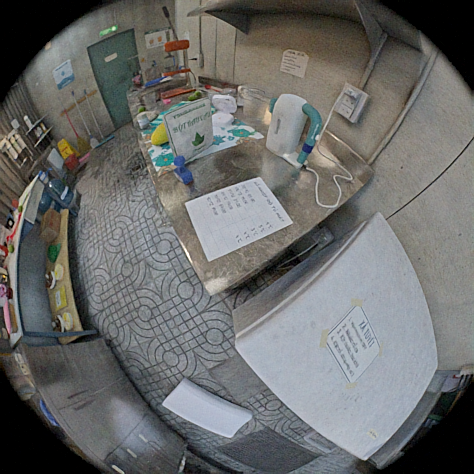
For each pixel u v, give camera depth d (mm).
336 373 203
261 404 708
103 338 792
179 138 311
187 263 1136
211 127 363
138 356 795
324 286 283
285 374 209
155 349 845
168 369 790
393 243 340
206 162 398
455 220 144
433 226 236
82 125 1357
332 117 399
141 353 811
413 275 299
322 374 205
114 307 926
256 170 395
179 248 1178
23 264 419
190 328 947
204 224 319
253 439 508
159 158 402
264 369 214
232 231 316
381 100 206
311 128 299
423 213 263
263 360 222
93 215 1240
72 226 1162
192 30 412
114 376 544
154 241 1185
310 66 298
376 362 201
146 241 1179
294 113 288
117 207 1295
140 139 454
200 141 365
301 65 317
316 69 293
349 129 375
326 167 434
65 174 1200
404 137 217
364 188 457
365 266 305
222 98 417
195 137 341
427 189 221
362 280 290
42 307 506
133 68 1158
